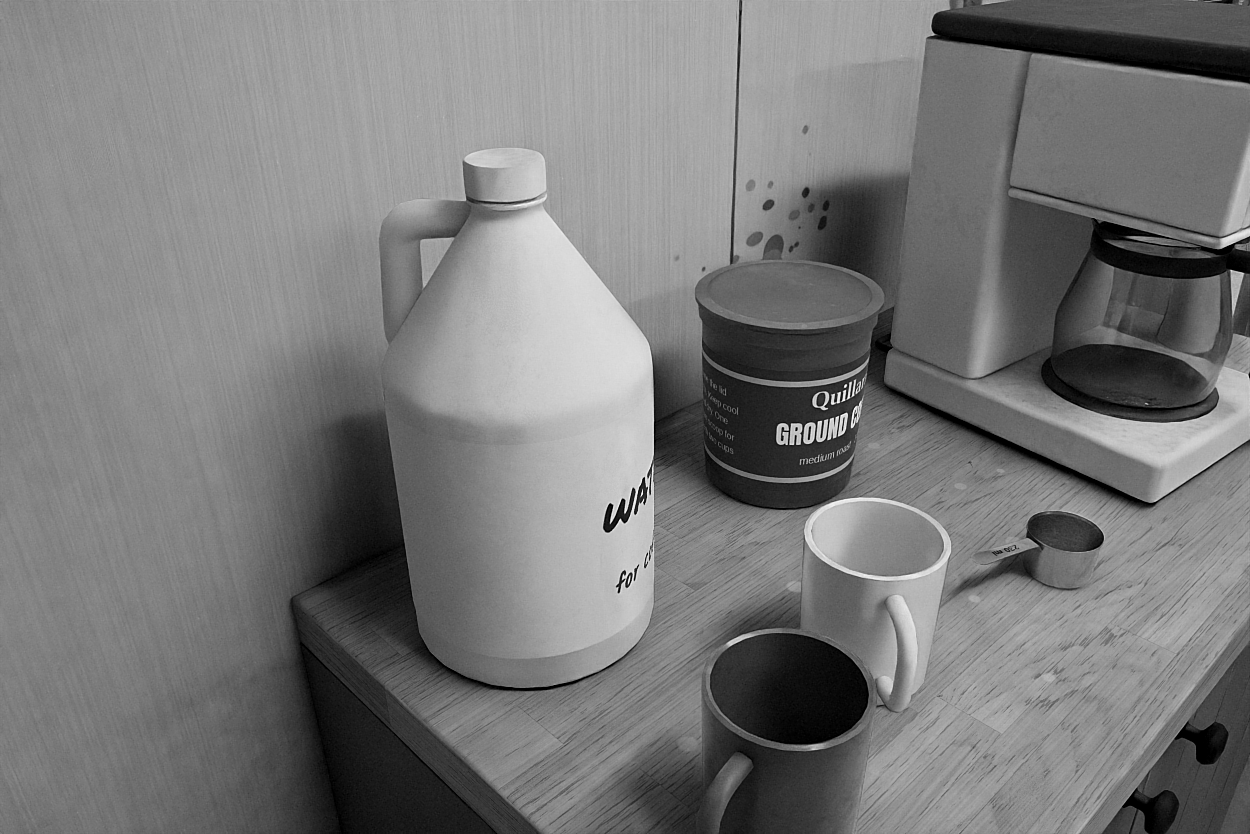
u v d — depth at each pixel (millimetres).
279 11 562
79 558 589
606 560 588
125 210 542
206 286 586
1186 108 661
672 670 630
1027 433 834
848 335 713
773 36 848
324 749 764
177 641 652
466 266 537
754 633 515
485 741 581
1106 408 816
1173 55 657
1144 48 670
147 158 541
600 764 565
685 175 832
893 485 810
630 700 608
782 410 736
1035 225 827
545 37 690
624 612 618
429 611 615
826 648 510
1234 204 658
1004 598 686
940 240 844
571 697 611
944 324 867
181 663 660
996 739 577
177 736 677
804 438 748
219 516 643
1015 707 599
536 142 715
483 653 603
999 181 785
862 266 1064
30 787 617
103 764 646
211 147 562
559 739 582
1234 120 640
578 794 548
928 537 603
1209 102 649
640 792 548
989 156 784
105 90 516
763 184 905
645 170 798
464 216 550
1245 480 809
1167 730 599
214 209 575
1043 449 826
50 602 586
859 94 958
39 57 491
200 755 695
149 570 622
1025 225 818
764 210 918
